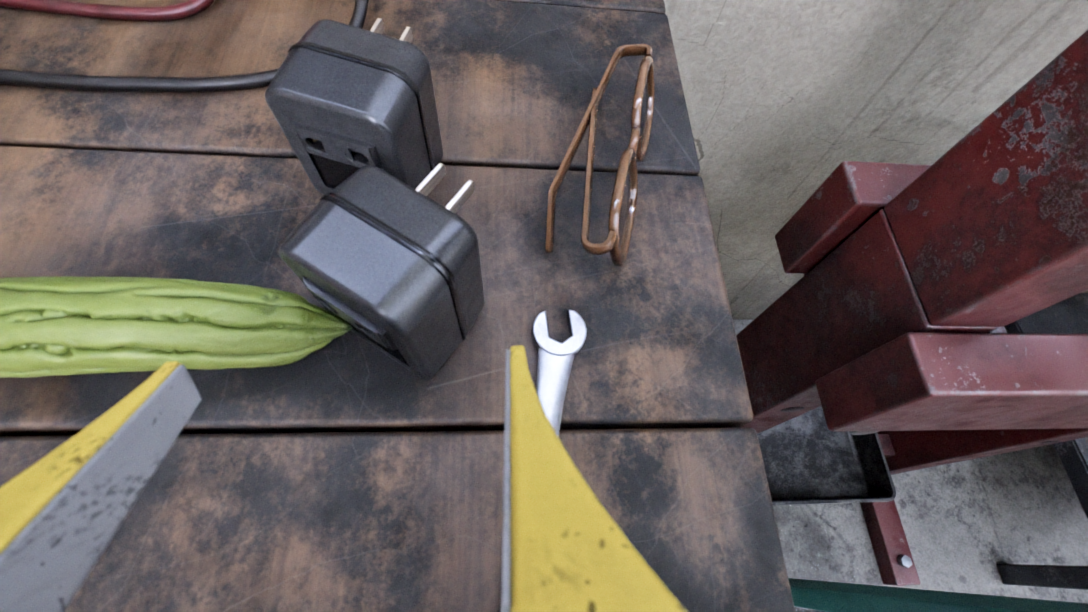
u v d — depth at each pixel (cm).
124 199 23.6
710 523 19.9
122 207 23.4
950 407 31.8
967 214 28.6
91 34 27.9
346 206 16.2
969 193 28.5
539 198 26.1
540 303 23.4
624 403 21.7
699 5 50.5
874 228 35.5
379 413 20.5
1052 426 38.8
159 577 17.3
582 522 8.7
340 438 19.9
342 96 18.6
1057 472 112.9
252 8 30.1
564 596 7.6
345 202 16.3
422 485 19.5
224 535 18.0
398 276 15.5
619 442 21.0
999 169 26.8
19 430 19.1
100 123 25.4
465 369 21.7
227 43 28.7
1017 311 29.2
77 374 19.9
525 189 26.3
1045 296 27.4
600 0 33.9
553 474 9.6
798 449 94.4
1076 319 101.1
